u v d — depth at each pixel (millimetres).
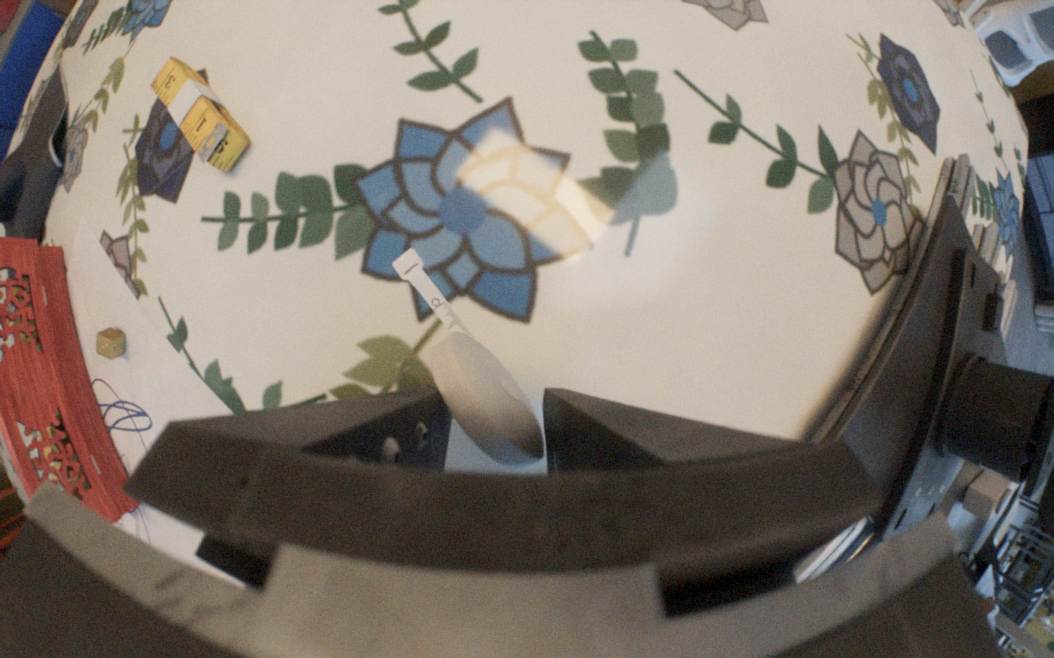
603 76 132
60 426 122
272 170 139
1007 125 110
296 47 133
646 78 131
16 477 193
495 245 140
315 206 140
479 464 149
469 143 136
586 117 134
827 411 142
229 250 143
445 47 132
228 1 129
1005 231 123
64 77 133
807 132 129
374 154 138
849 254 134
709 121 132
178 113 115
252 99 136
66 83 134
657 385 143
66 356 139
